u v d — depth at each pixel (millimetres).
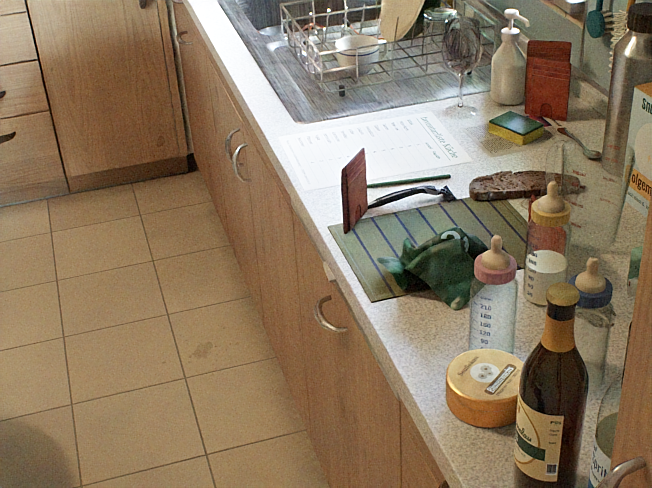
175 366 2651
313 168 1671
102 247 3176
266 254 2312
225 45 2173
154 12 3166
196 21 2375
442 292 1332
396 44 2134
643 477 744
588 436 1107
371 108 1852
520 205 1536
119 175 3503
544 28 1963
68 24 3105
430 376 1206
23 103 3193
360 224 1508
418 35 2031
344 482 1936
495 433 1118
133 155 3403
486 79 1956
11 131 3230
